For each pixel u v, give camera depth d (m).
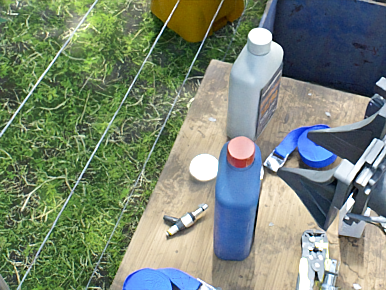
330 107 1.166
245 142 0.811
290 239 0.966
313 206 0.622
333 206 0.571
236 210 0.814
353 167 0.549
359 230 0.956
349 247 0.966
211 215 0.982
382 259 0.958
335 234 0.980
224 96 1.159
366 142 0.631
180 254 0.930
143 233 0.948
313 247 0.941
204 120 1.114
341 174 0.542
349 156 0.661
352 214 0.579
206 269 0.918
